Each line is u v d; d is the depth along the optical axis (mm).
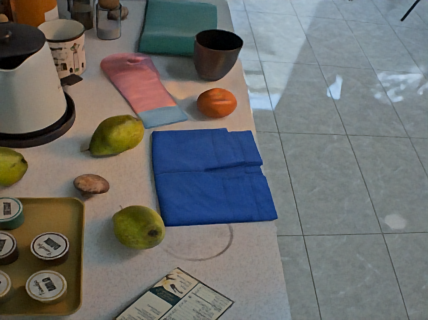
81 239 579
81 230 592
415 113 2230
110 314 531
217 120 780
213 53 765
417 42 2735
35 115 649
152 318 501
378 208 1786
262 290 579
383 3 3056
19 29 591
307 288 1513
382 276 1577
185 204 644
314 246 1631
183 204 643
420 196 1857
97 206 634
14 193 630
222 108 750
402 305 1504
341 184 1847
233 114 795
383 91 2316
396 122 2160
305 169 1877
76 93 784
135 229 545
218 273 588
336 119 2113
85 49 872
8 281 499
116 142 659
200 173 680
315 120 2089
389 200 1821
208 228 634
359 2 3004
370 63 2480
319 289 1515
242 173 693
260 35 2521
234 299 566
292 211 1726
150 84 802
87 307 533
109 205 638
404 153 2020
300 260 1585
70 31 783
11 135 669
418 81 2431
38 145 691
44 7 755
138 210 560
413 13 3023
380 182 1882
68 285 546
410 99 2304
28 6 740
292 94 2195
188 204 645
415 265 1623
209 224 638
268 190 687
